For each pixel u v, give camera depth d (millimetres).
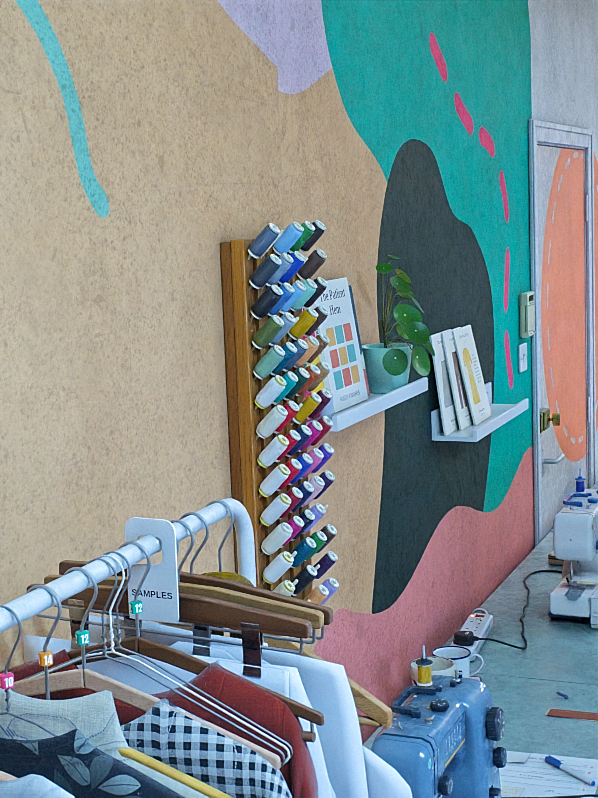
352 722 1520
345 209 2831
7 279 1647
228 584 1553
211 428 2164
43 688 1376
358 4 2879
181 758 1308
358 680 2958
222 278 2183
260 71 2310
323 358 2615
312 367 2313
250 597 1504
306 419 2528
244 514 1672
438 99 3416
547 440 4659
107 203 1858
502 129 4005
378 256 3025
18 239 1667
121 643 1459
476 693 2291
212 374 2164
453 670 2963
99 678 1347
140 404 1952
